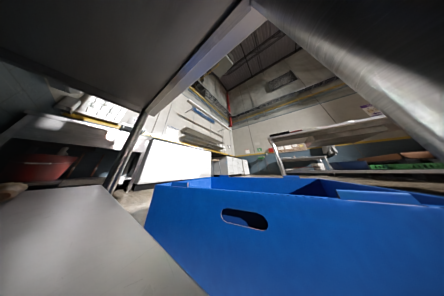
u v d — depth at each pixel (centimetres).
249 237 15.2
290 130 380.8
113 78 35.7
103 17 21.6
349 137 100.9
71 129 79.0
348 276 10.4
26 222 8.7
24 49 26.9
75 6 20.1
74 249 5.5
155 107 52.3
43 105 79.6
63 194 19.7
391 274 9.5
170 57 29.4
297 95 416.0
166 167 127.9
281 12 9.5
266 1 12.0
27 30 23.4
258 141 444.8
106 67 31.9
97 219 9.0
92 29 23.4
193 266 16.9
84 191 22.5
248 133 494.2
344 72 5.2
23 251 5.4
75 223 8.4
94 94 38.4
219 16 21.7
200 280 15.7
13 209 11.9
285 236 13.6
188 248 18.4
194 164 169.9
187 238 19.2
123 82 37.4
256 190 49.1
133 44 26.3
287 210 14.7
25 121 65.7
